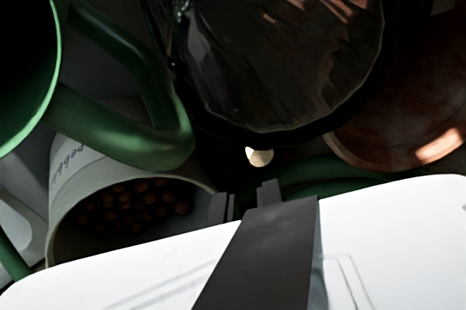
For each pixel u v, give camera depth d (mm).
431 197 90
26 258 542
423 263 68
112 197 392
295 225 88
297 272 67
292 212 97
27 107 218
